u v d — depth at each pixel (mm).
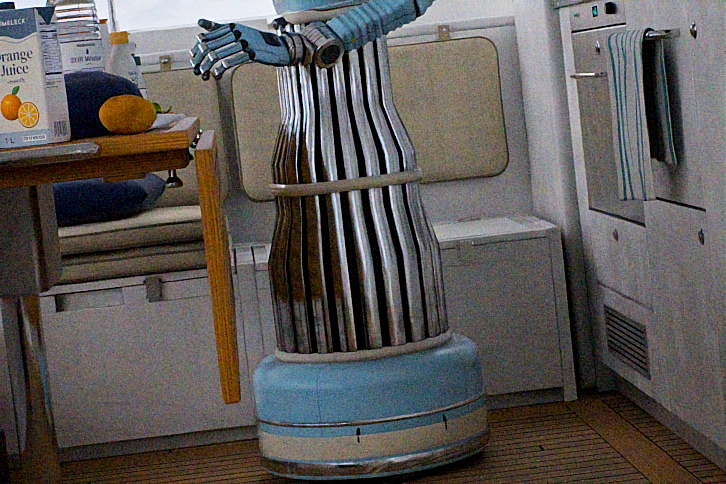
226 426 4222
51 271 3164
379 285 3649
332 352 3644
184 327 4198
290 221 3696
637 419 3986
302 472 3638
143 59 4702
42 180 2657
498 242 4240
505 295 4247
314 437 3613
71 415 4194
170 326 4196
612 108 3515
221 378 2635
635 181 3383
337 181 3626
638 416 4017
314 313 3648
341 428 3591
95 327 4184
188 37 4857
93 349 4187
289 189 3660
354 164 3638
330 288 3651
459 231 4397
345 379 3584
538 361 4264
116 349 4191
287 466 3664
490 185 4791
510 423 4096
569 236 4364
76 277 4160
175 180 2708
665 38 3204
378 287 3649
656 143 3351
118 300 4213
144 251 4177
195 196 4672
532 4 4454
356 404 3581
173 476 3927
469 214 4793
